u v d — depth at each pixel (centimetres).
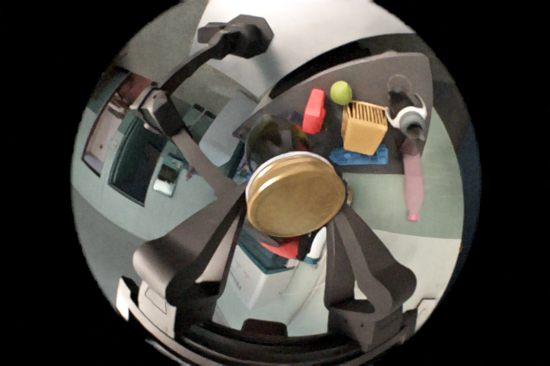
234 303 62.1
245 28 11.6
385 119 20.1
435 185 15.7
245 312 50.9
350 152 43.7
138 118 83.9
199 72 82.8
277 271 38.6
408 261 16.3
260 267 37.8
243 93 118.3
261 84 41.1
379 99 17.6
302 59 24.7
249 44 17.8
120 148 65.8
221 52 15.9
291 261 43.8
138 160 139.0
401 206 27.5
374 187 39.3
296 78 52.2
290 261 43.4
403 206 26.8
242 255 48.3
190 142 11.1
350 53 23.7
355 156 43.2
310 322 26.5
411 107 8.5
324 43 15.7
